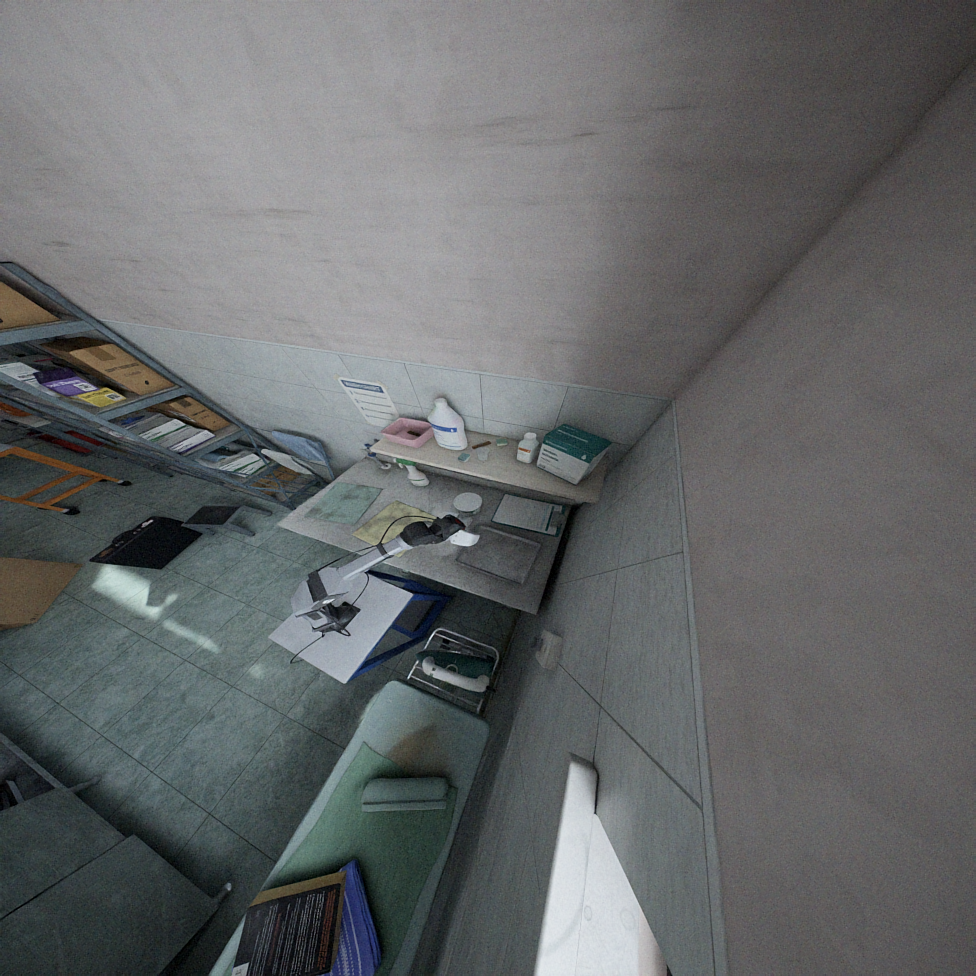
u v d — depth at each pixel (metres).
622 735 0.255
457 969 0.381
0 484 2.295
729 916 0.128
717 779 0.159
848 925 0.096
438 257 0.438
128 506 2.124
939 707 0.097
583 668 0.405
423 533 0.538
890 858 0.094
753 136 0.256
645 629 0.293
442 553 0.972
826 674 0.131
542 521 1.078
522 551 0.977
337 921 0.454
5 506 2.115
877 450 0.152
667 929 0.150
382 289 0.520
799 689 0.139
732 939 0.124
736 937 0.123
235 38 0.300
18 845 0.795
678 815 0.171
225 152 0.399
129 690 1.280
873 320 0.188
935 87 0.213
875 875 0.095
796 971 0.103
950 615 0.104
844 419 0.178
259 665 1.356
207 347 0.920
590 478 0.707
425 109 0.303
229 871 0.921
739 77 0.233
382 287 0.516
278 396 1.094
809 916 0.105
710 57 0.229
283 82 0.318
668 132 0.268
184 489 2.267
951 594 0.105
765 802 0.133
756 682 0.161
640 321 0.430
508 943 0.290
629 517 0.492
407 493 1.193
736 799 0.145
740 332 0.380
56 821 0.874
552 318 0.469
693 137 0.266
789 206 0.285
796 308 0.279
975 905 0.078
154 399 1.192
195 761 1.110
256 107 0.345
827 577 0.149
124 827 0.987
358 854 0.522
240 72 0.322
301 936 0.443
